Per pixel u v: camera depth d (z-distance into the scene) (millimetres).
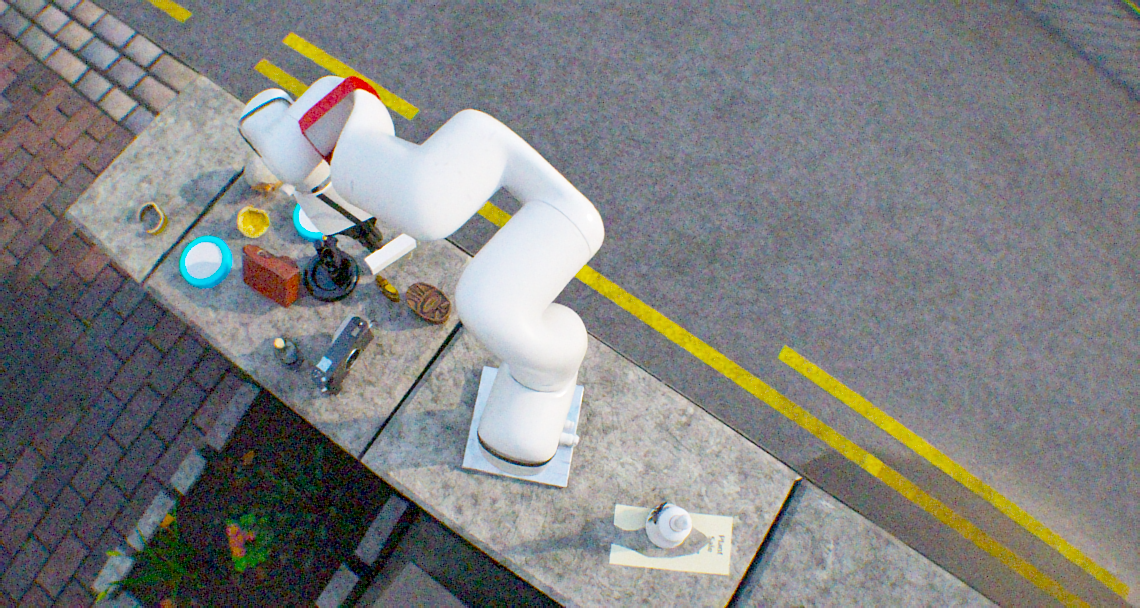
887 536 1214
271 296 1218
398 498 1947
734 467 1230
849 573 1180
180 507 1872
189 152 1330
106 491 1939
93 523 1899
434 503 1152
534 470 867
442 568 1994
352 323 1169
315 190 934
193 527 1863
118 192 1283
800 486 1236
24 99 2385
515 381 802
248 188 1318
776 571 1171
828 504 1222
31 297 2120
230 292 1240
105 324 2123
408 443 1183
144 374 2083
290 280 1188
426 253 1310
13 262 2154
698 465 1225
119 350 2099
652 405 1254
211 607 1790
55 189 2273
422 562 1993
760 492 1218
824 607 1154
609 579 1140
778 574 1169
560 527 1161
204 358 2133
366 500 1955
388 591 1593
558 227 670
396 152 670
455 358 1247
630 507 1185
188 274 1222
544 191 685
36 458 1941
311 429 2009
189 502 1879
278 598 1827
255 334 1218
